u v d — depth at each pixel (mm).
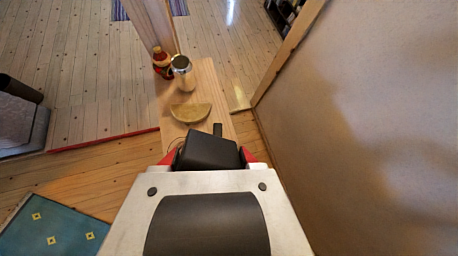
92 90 1424
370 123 512
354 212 652
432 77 359
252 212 68
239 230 62
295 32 727
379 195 536
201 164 130
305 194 982
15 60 1474
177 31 1848
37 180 1146
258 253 58
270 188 98
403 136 436
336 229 780
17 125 1051
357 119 552
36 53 1529
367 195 579
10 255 966
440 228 404
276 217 83
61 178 1166
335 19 548
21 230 1019
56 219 1060
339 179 691
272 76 1018
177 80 443
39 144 1162
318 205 878
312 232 1001
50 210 1076
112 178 1199
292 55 809
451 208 376
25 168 1170
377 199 546
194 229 61
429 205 415
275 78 1019
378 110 481
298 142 930
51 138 1220
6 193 1096
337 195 723
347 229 710
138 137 1348
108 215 1102
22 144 1098
